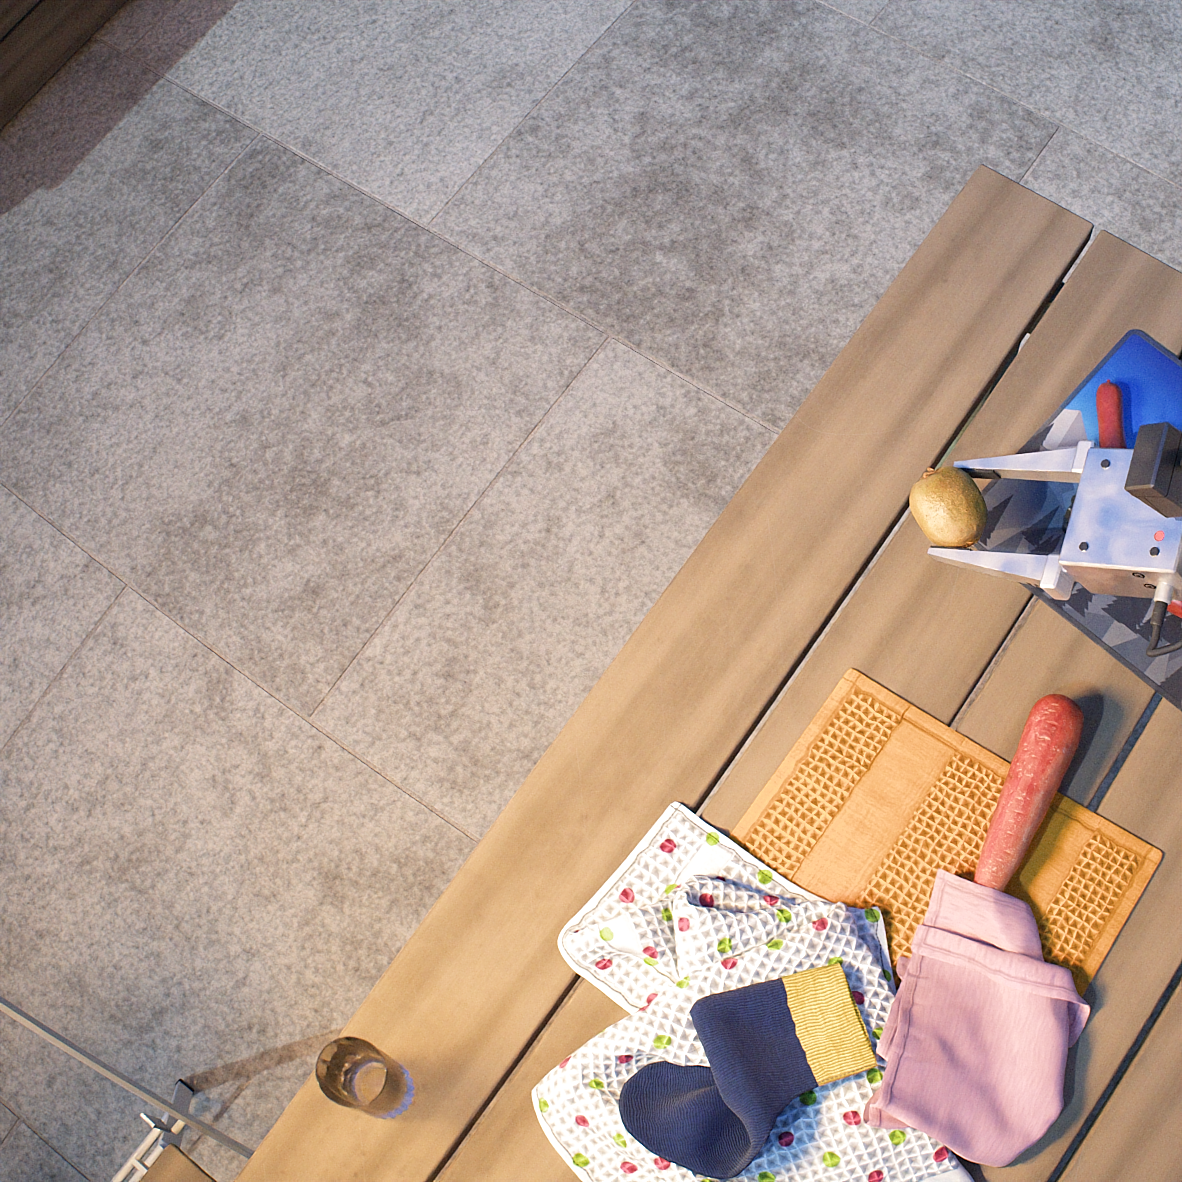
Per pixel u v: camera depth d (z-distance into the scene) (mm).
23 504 2052
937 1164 1042
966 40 2405
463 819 1902
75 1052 1246
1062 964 1120
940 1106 1043
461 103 2335
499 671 1980
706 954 1085
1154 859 1153
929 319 1337
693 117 2331
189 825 1883
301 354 2156
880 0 2434
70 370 2139
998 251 1366
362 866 1872
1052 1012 1086
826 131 2326
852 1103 1052
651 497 2082
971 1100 1054
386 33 2391
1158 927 1134
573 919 1125
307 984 1809
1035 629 1228
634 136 2314
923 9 2428
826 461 1281
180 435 2101
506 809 1160
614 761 1178
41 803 1883
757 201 2272
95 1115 1723
